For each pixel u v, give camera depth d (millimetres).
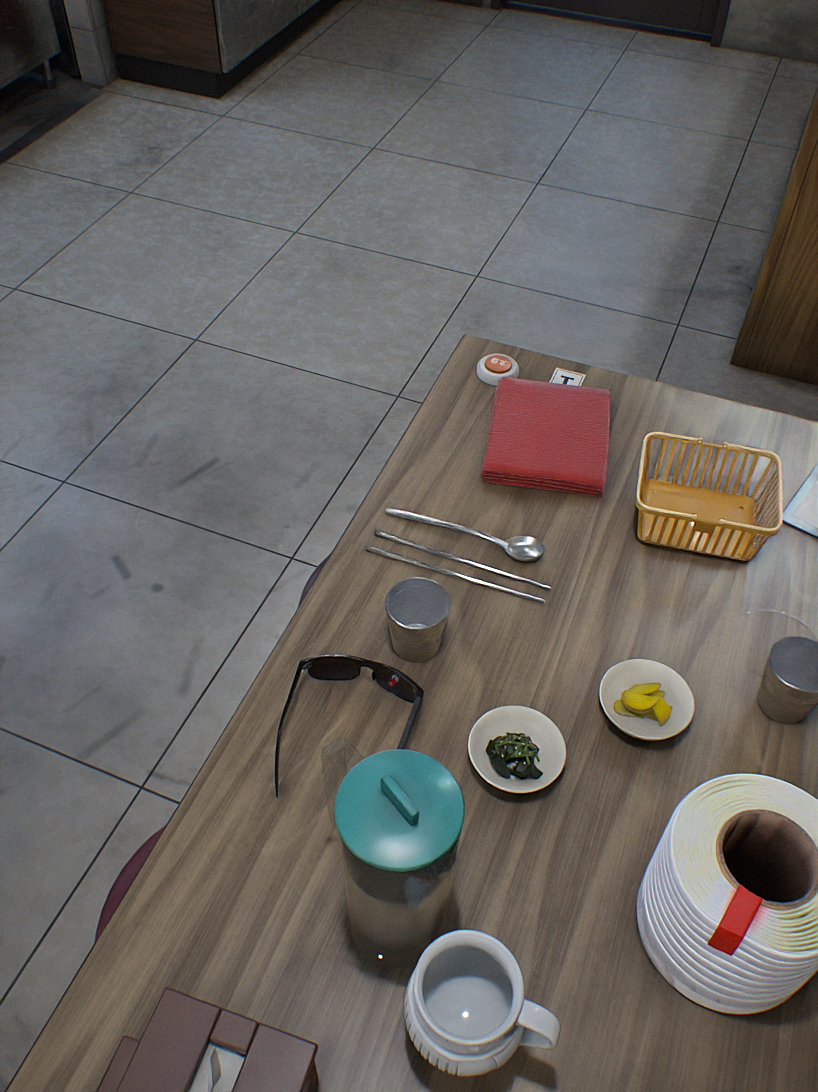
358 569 1191
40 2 3465
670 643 1123
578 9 4218
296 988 867
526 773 992
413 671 1093
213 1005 771
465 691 1076
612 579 1185
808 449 1345
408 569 1192
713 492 1273
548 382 1401
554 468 1277
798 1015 857
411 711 1011
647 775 1010
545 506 1266
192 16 3449
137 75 3715
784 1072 827
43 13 3493
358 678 1086
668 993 868
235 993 863
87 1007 854
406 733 995
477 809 983
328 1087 815
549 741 1019
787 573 1195
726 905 771
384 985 869
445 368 1453
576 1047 837
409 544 1214
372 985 869
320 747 1027
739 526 1139
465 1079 820
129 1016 849
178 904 915
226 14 3446
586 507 1266
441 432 1359
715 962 796
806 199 2250
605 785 1002
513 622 1140
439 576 1185
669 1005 861
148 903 915
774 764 1021
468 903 919
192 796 988
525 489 1286
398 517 1250
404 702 1066
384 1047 836
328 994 864
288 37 3988
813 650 1040
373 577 1183
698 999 852
